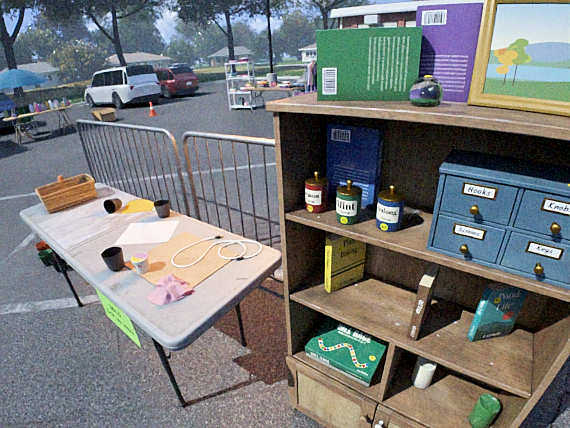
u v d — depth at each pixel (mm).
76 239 1518
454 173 599
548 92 525
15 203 4019
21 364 1653
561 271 543
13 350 1746
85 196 1962
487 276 626
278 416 1390
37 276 2458
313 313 1288
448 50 637
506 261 604
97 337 1858
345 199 801
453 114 534
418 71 659
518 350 780
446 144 802
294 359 1199
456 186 610
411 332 846
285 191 890
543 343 709
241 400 1472
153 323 994
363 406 1040
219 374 1611
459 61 632
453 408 959
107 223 1662
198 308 1051
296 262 1050
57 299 2190
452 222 645
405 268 1036
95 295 2225
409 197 928
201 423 1370
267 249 1357
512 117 503
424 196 898
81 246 1458
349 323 943
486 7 550
